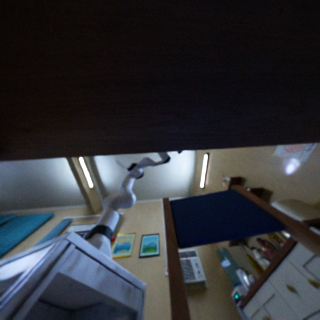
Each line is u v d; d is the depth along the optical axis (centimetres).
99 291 19.5
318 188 65.9
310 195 69.6
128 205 54.5
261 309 77.3
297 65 14.5
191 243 19.6
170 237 20.8
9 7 10.7
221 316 118.0
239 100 15.8
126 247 197.1
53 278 16.2
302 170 72.8
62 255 16.9
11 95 13.6
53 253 16.0
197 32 12.5
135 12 11.5
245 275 98.3
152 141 17.3
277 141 18.9
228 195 30.6
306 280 51.6
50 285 24.3
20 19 11.1
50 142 16.3
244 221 21.9
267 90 15.5
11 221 256.2
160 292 138.7
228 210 25.4
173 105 15.4
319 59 14.4
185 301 12.7
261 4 11.9
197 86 14.7
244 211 24.3
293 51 13.8
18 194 293.8
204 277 143.4
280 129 18.1
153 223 248.7
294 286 56.6
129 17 11.6
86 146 16.9
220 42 13.0
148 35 12.3
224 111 16.2
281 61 14.2
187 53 13.2
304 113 17.2
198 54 13.3
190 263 161.6
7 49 11.9
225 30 12.6
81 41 12.1
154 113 15.7
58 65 12.8
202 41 12.8
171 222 24.2
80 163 241.3
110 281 22.1
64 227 238.3
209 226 22.2
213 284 143.4
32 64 12.6
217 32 12.6
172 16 11.8
